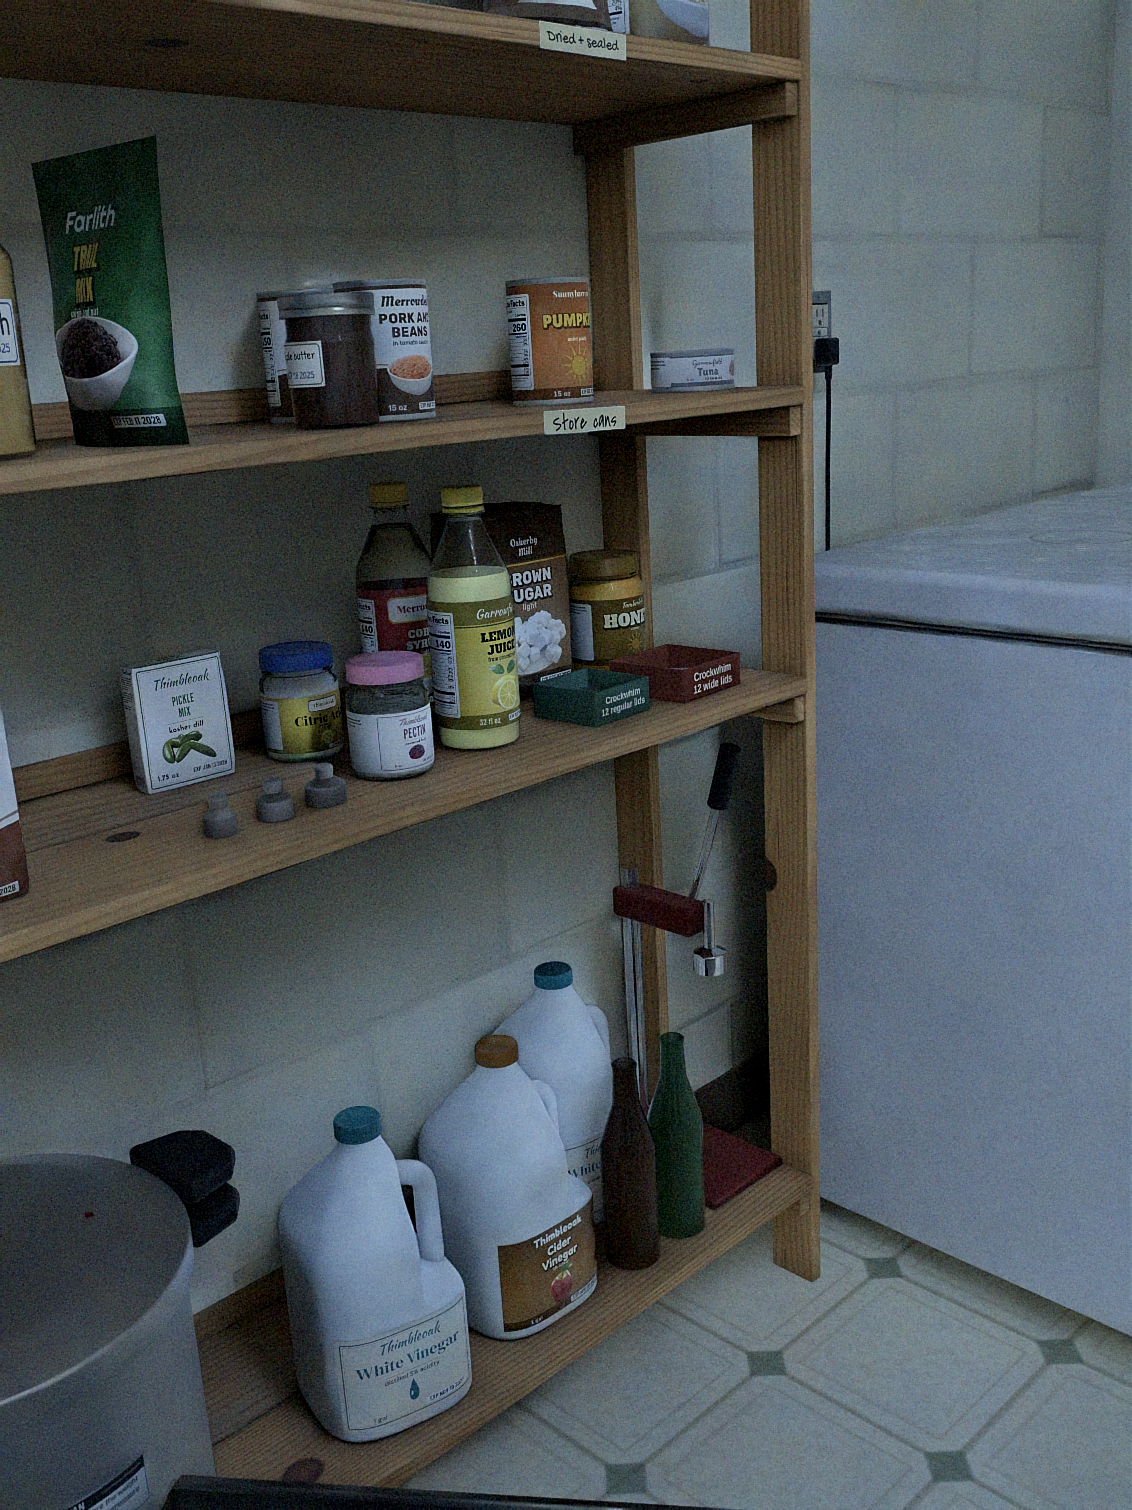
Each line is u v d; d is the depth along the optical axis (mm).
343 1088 1558
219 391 1314
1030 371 2338
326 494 1423
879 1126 1740
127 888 1022
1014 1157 1609
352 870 1519
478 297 1518
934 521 2208
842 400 1991
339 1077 1551
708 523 1833
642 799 1756
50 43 1037
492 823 1651
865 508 2069
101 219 997
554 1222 1433
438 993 1638
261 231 1333
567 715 1398
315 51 1117
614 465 1663
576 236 1605
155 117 1241
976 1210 1664
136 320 990
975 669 1504
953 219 2111
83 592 1262
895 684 1579
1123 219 2413
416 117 1429
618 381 1629
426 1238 1374
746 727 1953
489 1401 1360
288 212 1345
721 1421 1523
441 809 1198
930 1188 1705
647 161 1660
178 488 1310
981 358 2222
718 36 1708
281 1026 1486
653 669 1464
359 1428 1306
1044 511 1950
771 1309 1694
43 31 1000
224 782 1268
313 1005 1511
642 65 1251
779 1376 1584
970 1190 1663
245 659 1387
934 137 2046
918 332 2093
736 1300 1713
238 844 1102
